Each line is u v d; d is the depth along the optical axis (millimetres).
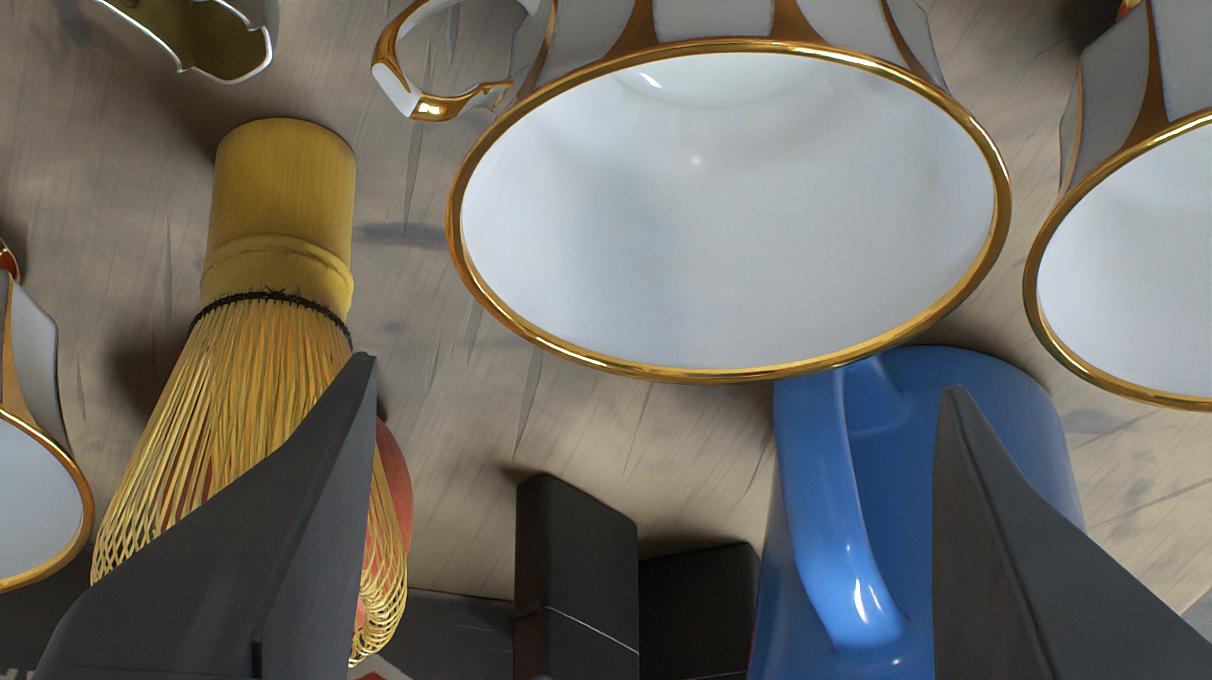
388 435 567
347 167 493
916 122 435
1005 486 267
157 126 492
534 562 593
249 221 475
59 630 235
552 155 450
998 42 464
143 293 543
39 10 462
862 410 529
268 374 459
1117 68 422
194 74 478
